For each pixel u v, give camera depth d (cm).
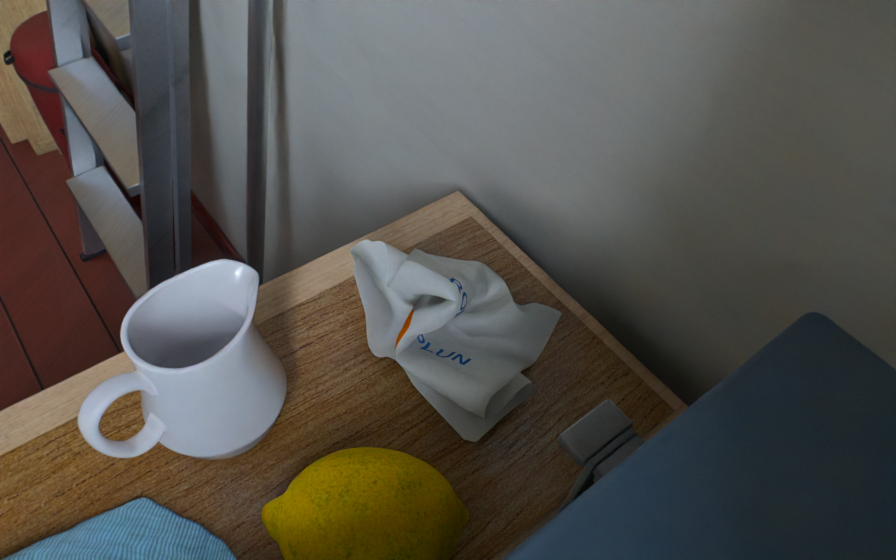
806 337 24.3
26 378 139.6
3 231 163.4
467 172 57.4
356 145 73.4
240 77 94.8
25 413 39.9
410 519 30.9
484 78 49.4
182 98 95.3
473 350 43.6
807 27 29.2
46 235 163.7
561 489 39.4
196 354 41.0
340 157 78.7
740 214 36.6
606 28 38.1
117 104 116.4
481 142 53.6
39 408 40.1
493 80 48.6
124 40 88.7
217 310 37.3
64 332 147.1
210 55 101.5
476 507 38.3
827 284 34.2
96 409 30.2
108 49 168.7
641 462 20.8
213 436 35.4
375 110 65.9
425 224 52.1
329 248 98.2
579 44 40.3
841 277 33.4
